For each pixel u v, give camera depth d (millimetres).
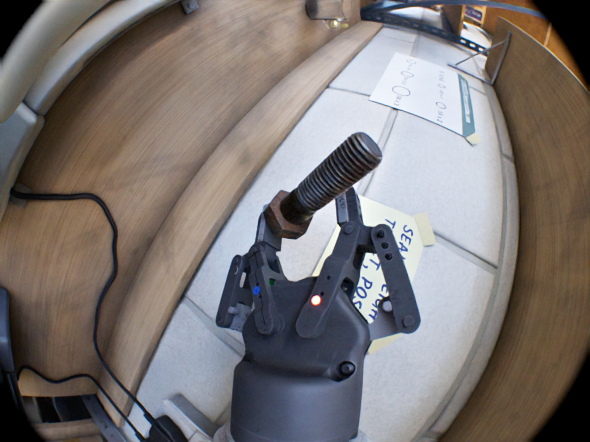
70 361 126
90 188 144
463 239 181
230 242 253
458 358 131
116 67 108
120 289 218
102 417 134
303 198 129
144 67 135
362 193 239
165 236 247
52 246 112
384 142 261
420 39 395
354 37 382
